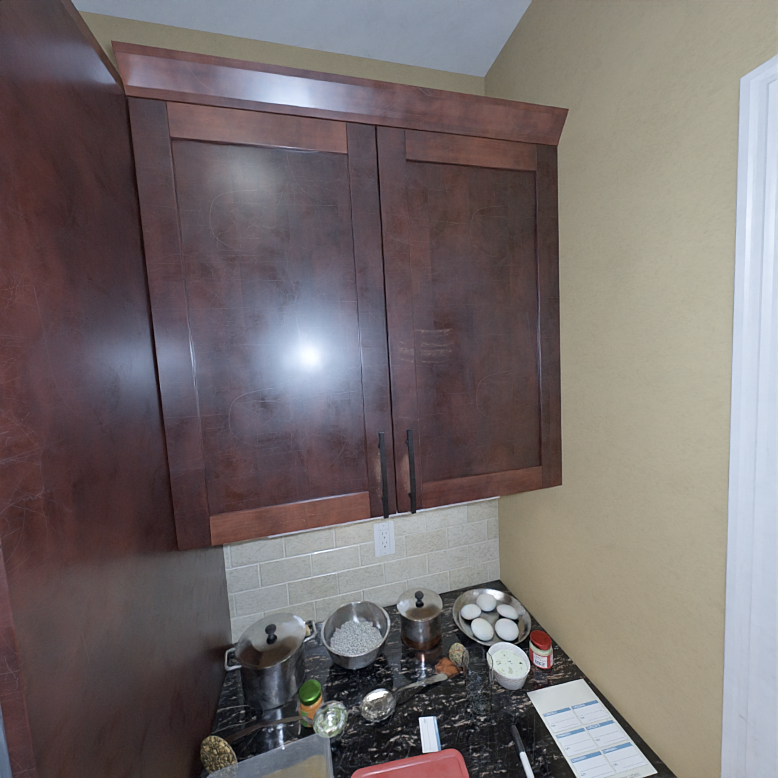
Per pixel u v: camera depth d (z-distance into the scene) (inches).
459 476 32.81
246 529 27.92
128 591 19.68
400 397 30.47
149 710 20.97
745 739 20.89
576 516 34.04
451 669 35.70
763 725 20.08
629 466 27.92
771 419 18.71
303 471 29.07
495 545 48.92
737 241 19.32
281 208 27.26
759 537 19.54
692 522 23.54
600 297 29.42
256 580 40.90
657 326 24.88
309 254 28.02
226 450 27.42
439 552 46.77
